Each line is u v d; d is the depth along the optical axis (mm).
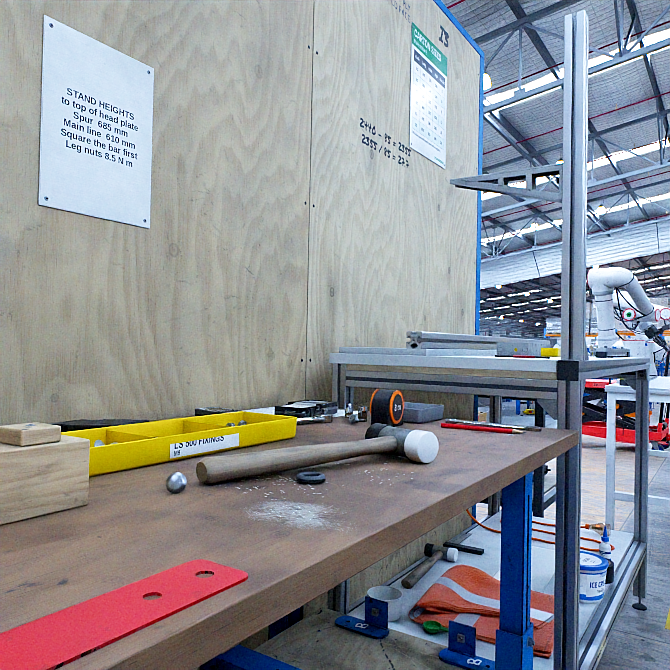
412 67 2013
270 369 1415
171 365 1165
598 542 2065
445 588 1534
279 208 1437
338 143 1648
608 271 3362
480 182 1311
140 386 1105
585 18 1201
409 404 1255
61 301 973
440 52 2203
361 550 448
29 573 369
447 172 2276
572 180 1214
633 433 5436
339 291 1660
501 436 989
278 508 527
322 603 1605
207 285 1243
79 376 1001
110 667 267
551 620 1441
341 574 425
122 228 1069
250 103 1348
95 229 1024
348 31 1685
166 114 1149
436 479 656
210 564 385
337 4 1637
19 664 262
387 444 750
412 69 2013
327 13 1598
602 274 3379
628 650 1843
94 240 1022
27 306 926
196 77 1212
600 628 1467
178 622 309
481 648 1325
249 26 1342
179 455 729
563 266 1209
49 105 950
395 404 1063
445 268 2269
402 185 1968
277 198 1430
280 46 1434
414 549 2069
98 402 1032
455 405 2364
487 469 716
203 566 382
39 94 939
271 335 1417
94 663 268
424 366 1351
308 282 1538
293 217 1483
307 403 1230
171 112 1159
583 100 1195
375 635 1217
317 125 1565
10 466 467
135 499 547
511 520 1023
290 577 376
